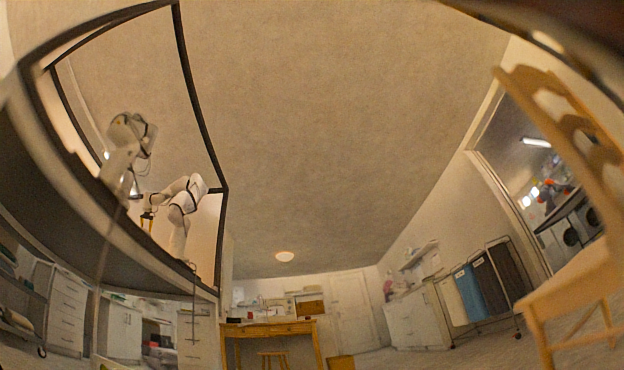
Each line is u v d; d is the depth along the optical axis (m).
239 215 2.503
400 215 3.242
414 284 3.304
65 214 0.352
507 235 1.540
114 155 0.502
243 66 1.247
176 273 0.777
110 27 0.551
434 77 1.542
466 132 2.095
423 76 1.527
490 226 1.823
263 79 1.355
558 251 2.301
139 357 1.387
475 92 1.692
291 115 1.629
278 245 3.289
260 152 1.846
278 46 1.199
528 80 0.388
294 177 2.172
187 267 0.898
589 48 0.082
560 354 0.368
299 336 2.093
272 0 0.956
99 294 0.900
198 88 1.270
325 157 2.041
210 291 1.088
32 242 0.347
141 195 1.620
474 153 2.168
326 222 2.973
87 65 0.737
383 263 4.651
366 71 1.446
